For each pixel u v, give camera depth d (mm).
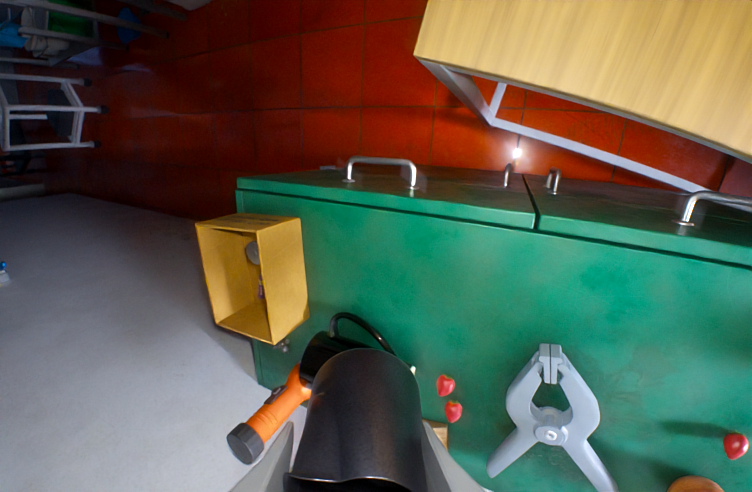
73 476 392
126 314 825
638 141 887
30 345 653
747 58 187
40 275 1011
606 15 223
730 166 788
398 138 1235
